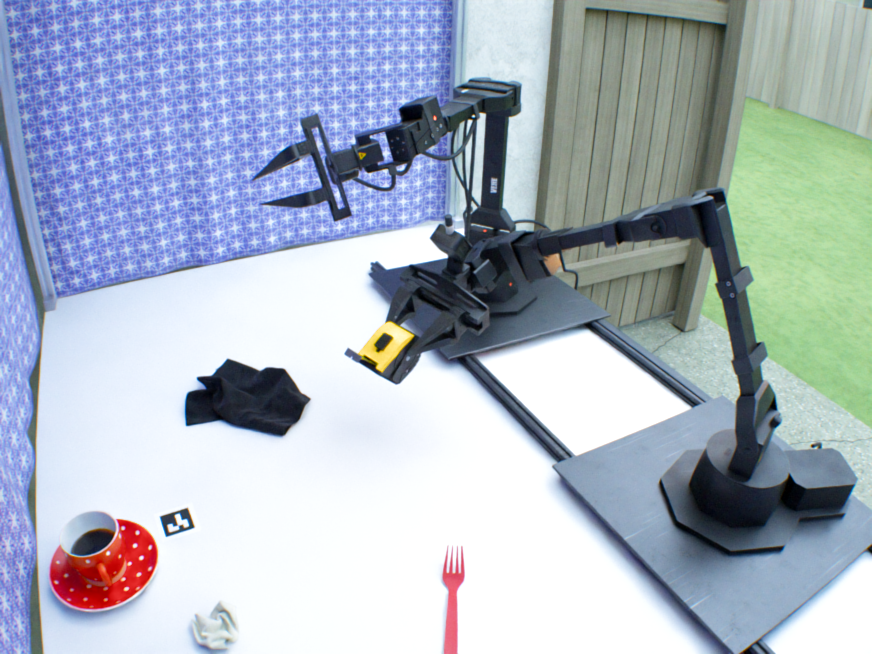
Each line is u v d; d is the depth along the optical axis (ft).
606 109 7.397
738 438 2.504
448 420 3.427
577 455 3.085
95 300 4.433
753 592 2.353
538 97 6.563
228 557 2.566
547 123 6.702
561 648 2.259
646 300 9.493
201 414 3.369
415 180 5.517
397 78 4.999
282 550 2.623
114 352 3.853
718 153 8.205
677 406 3.582
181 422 3.308
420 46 4.932
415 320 4.143
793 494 2.685
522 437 3.325
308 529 2.735
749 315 2.490
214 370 3.735
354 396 3.577
